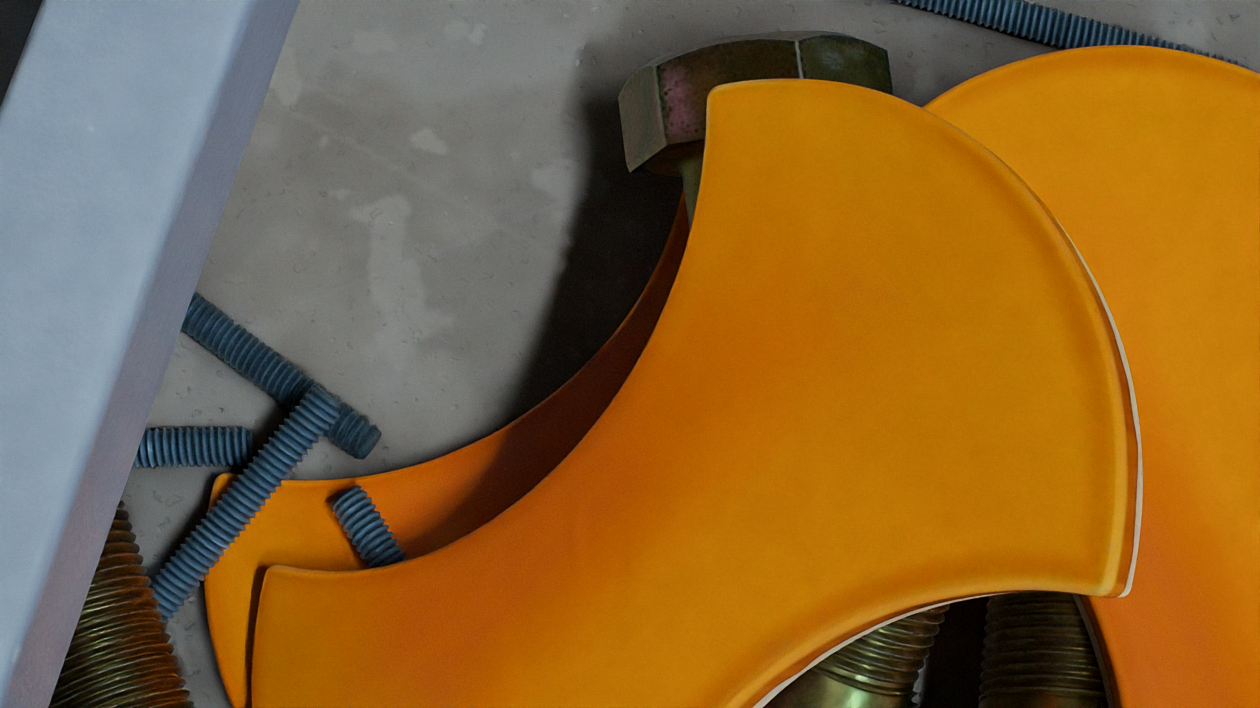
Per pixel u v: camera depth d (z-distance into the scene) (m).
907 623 0.396
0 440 0.321
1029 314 0.370
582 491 0.405
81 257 0.328
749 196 0.399
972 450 0.371
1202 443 0.420
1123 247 0.425
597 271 0.470
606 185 0.474
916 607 0.376
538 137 0.476
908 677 0.401
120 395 0.329
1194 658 0.411
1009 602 0.427
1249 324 0.427
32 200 0.330
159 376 0.345
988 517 0.368
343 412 0.456
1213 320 0.425
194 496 0.459
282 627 0.432
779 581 0.384
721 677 0.387
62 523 0.320
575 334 0.467
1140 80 0.434
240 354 0.459
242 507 0.442
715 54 0.425
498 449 0.452
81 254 0.328
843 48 0.430
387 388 0.464
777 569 0.384
